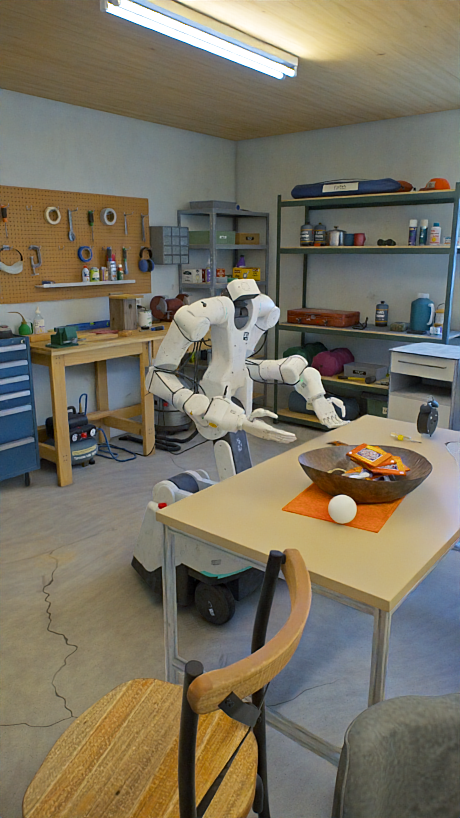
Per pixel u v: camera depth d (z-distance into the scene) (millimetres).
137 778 1165
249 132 5016
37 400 4212
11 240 3844
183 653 2225
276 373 2370
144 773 1176
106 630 2360
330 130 4819
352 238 4548
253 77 3428
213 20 2566
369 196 4251
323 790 1659
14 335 3646
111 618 2437
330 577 1401
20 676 2105
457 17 2549
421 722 894
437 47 2925
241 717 926
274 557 1175
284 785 1675
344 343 5120
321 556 1497
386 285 4779
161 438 4726
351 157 4753
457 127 4216
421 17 2549
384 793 850
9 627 2379
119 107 4141
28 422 3649
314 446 2340
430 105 4090
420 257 4562
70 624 2398
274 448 4536
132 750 1231
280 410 5234
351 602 1386
